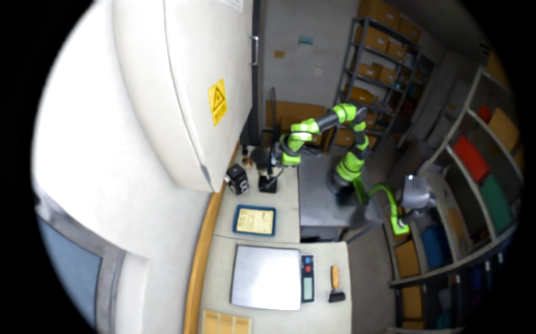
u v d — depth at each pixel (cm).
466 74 61.7
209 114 27.1
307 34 136.6
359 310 81.9
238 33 31.8
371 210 69.9
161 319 16.2
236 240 56.5
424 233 82.1
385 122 234.9
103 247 13.9
